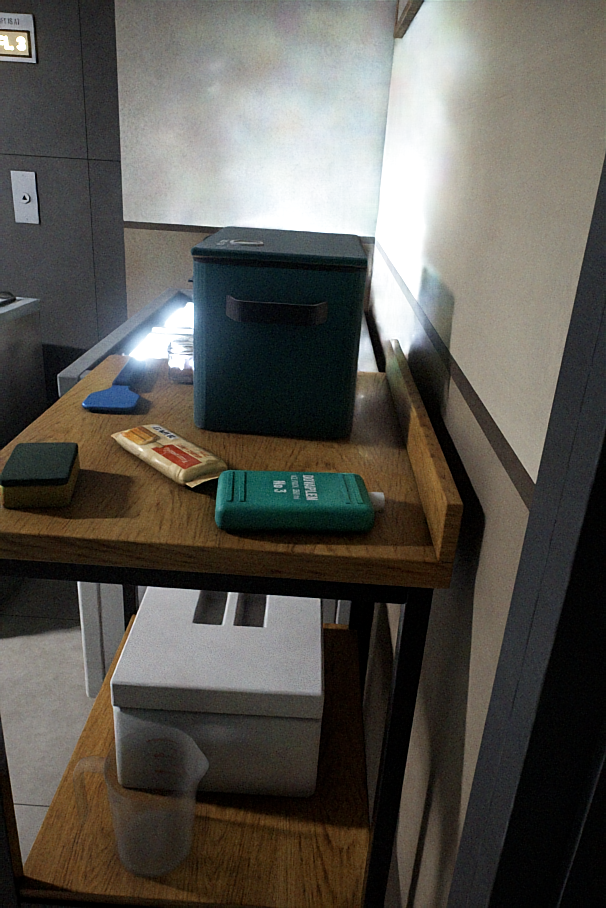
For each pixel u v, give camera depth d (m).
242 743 0.957
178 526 0.660
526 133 0.560
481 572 0.608
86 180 2.082
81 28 1.927
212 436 0.877
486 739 0.516
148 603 1.084
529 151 0.549
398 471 0.810
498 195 0.638
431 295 0.981
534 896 0.482
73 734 1.564
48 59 1.959
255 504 0.648
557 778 0.438
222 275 0.815
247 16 1.901
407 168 1.383
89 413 0.928
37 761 1.490
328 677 1.237
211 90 1.975
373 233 2.111
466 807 0.605
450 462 0.772
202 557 0.635
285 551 0.631
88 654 1.513
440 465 0.682
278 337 0.841
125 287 2.203
